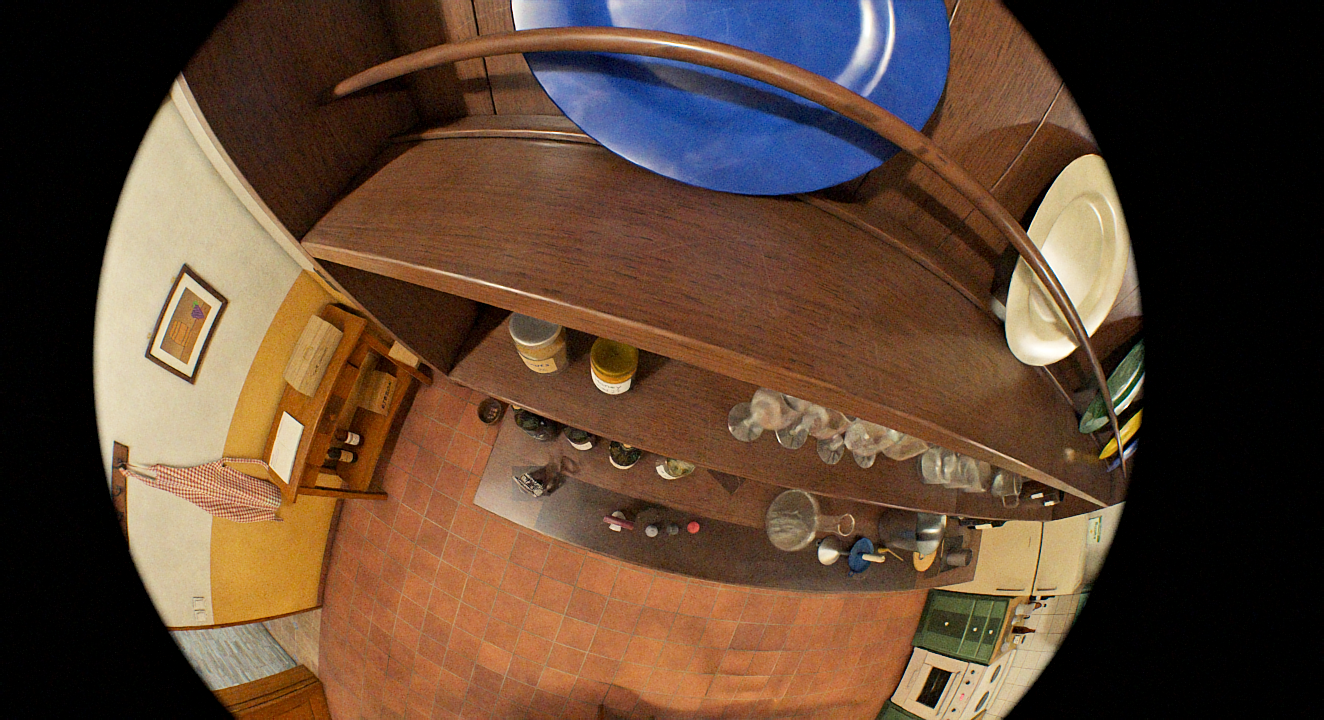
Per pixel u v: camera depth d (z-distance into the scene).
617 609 1.398
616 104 0.150
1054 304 0.092
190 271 0.357
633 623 1.364
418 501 1.576
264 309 0.811
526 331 0.393
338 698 0.757
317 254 0.176
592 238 0.156
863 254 0.165
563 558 1.510
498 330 0.514
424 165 0.192
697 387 0.484
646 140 0.164
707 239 0.159
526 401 0.469
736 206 0.172
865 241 0.170
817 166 0.140
